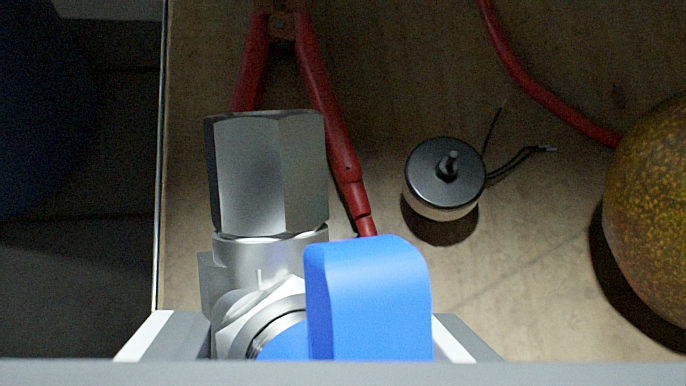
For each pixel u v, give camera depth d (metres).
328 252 0.080
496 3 0.350
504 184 0.313
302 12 0.319
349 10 0.346
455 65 0.336
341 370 0.053
